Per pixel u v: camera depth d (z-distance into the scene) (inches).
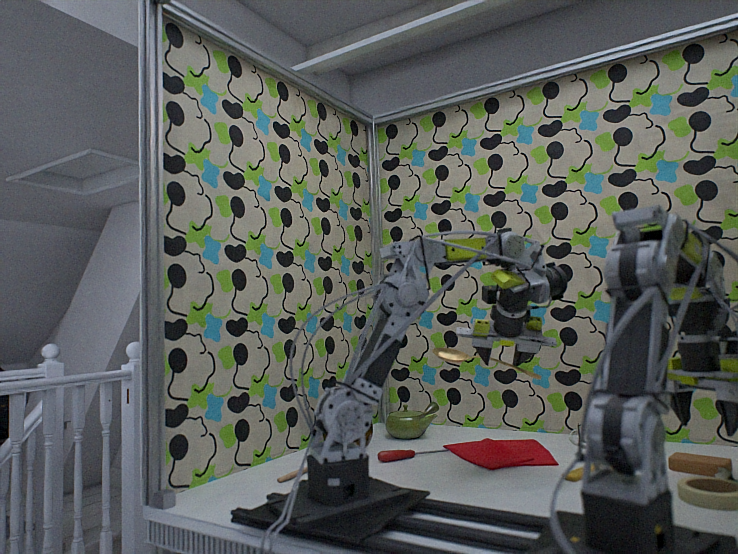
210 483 43.87
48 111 74.90
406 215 67.93
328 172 62.34
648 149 53.54
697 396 50.28
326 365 59.06
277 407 51.86
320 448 35.70
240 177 50.08
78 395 83.84
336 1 74.19
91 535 114.87
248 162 51.15
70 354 139.48
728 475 38.30
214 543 33.34
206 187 46.47
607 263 29.69
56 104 72.73
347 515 32.29
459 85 85.79
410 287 36.23
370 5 75.46
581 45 76.24
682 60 52.33
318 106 61.69
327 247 60.99
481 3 46.01
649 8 71.87
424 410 65.24
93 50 59.25
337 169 63.98
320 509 32.53
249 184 51.03
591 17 75.72
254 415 49.18
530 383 58.60
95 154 101.15
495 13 72.20
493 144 62.23
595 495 25.55
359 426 34.27
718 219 50.10
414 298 36.25
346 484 33.46
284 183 55.43
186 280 43.87
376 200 69.09
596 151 56.16
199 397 44.05
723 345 36.42
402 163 68.63
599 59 55.35
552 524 24.25
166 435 41.11
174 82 44.44
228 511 37.00
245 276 49.61
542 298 40.86
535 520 31.12
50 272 151.13
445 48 87.42
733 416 33.03
